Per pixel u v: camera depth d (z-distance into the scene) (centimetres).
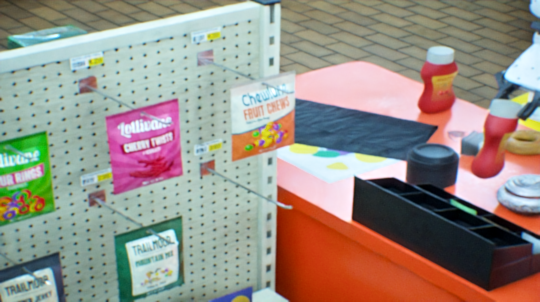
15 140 188.0
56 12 577.0
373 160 265.5
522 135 272.7
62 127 211.9
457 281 222.0
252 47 227.4
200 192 237.7
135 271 213.6
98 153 219.0
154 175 204.9
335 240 250.1
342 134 276.8
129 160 200.9
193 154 232.0
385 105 292.4
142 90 217.8
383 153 268.4
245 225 249.2
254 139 214.0
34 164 190.8
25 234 218.6
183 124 227.0
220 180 239.2
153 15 574.6
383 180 241.2
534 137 271.9
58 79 206.6
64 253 225.8
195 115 227.6
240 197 244.6
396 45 542.4
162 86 219.9
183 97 223.9
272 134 215.6
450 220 230.9
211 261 248.7
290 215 259.3
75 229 224.5
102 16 572.7
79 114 212.6
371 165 263.3
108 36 208.1
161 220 235.5
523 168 262.9
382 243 234.9
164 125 202.1
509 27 564.8
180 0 594.4
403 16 576.9
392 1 596.2
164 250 215.2
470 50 537.8
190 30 217.1
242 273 255.7
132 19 569.4
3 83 201.0
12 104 203.9
